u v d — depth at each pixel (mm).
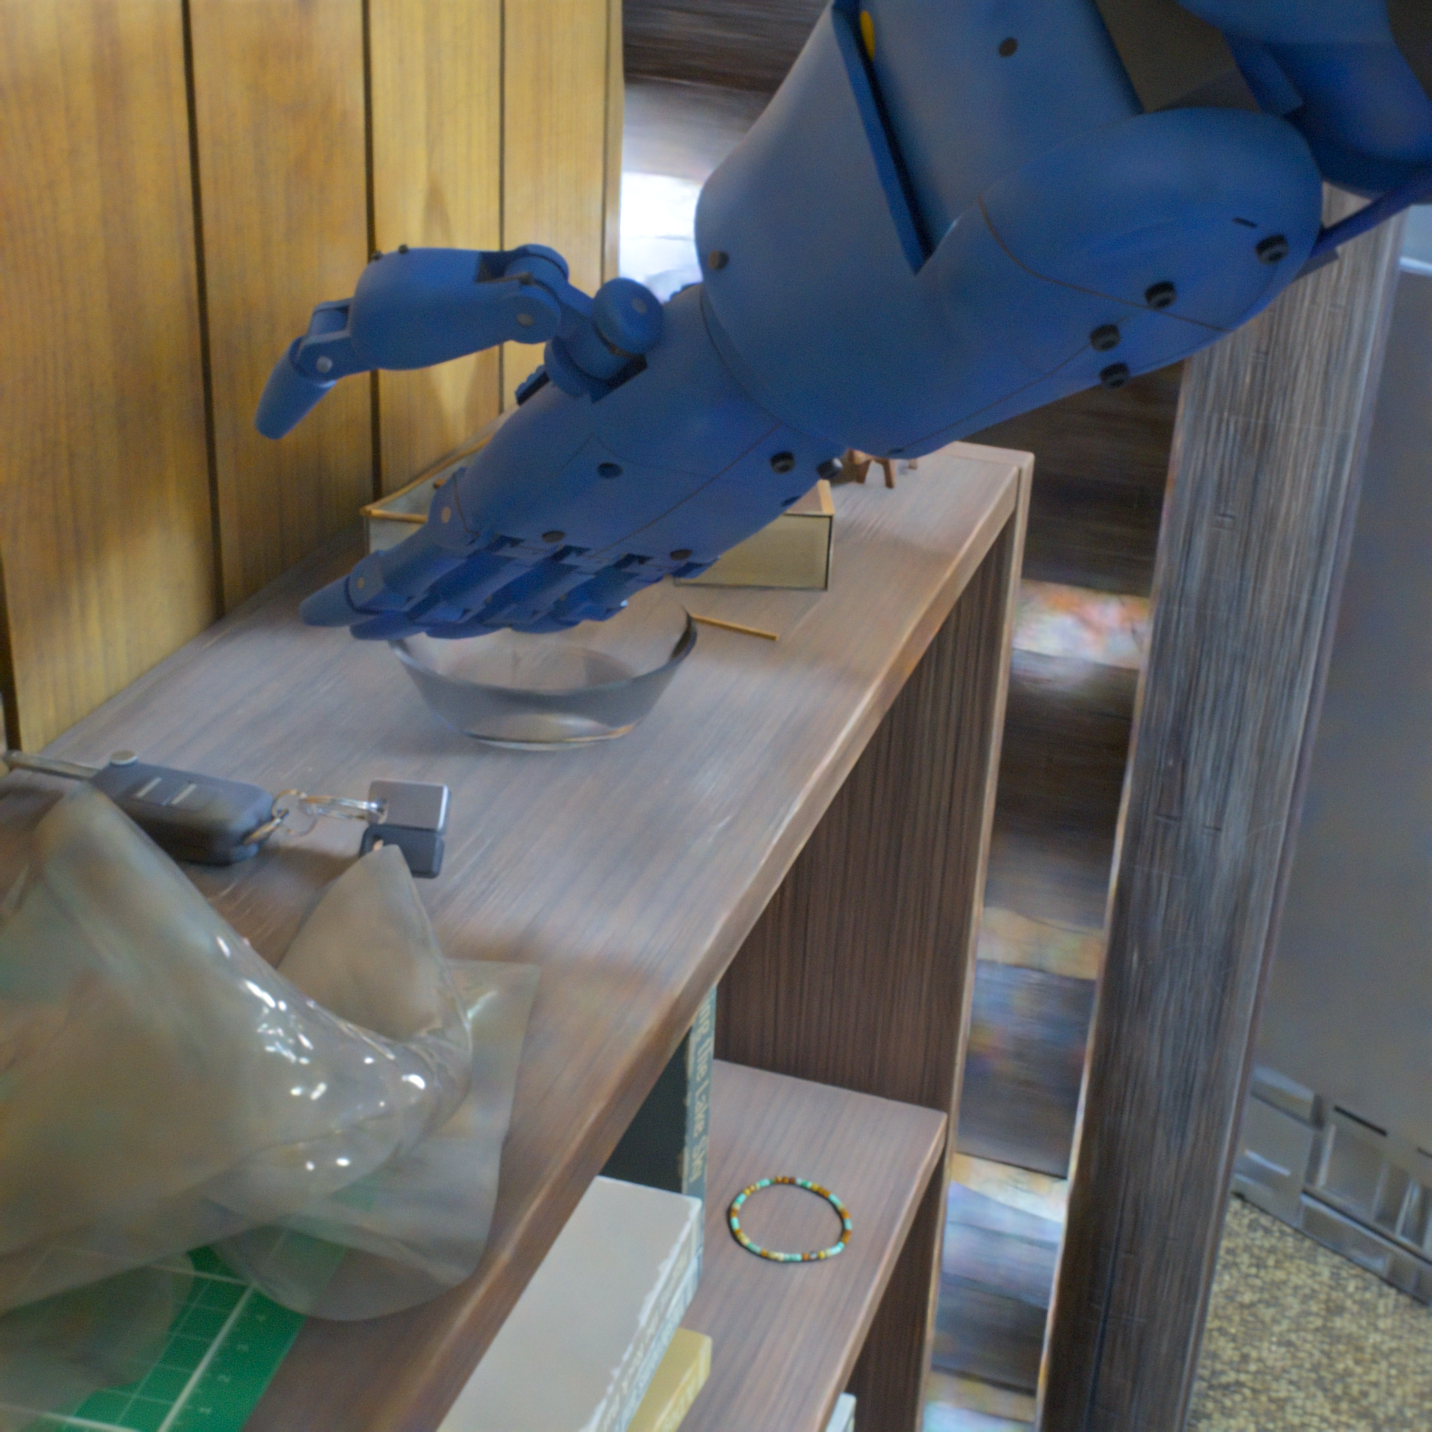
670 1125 1028
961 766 1134
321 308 521
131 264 759
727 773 765
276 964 646
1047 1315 1455
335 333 514
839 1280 1095
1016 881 1312
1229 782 1212
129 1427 474
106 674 791
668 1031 641
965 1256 1463
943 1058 1210
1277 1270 1781
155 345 783
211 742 767
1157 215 411
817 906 1195
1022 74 421
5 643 733
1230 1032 1275
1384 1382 1672
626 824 730
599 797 745
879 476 1036
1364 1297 1757
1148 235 417
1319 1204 1800
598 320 501
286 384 527
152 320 778
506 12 1016
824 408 477
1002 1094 1386
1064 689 1263
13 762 723
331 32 864
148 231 766
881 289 449
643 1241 936
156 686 804
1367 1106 1738
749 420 514
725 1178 1162
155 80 753
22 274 702
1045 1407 1429
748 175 481
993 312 431
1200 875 1241
